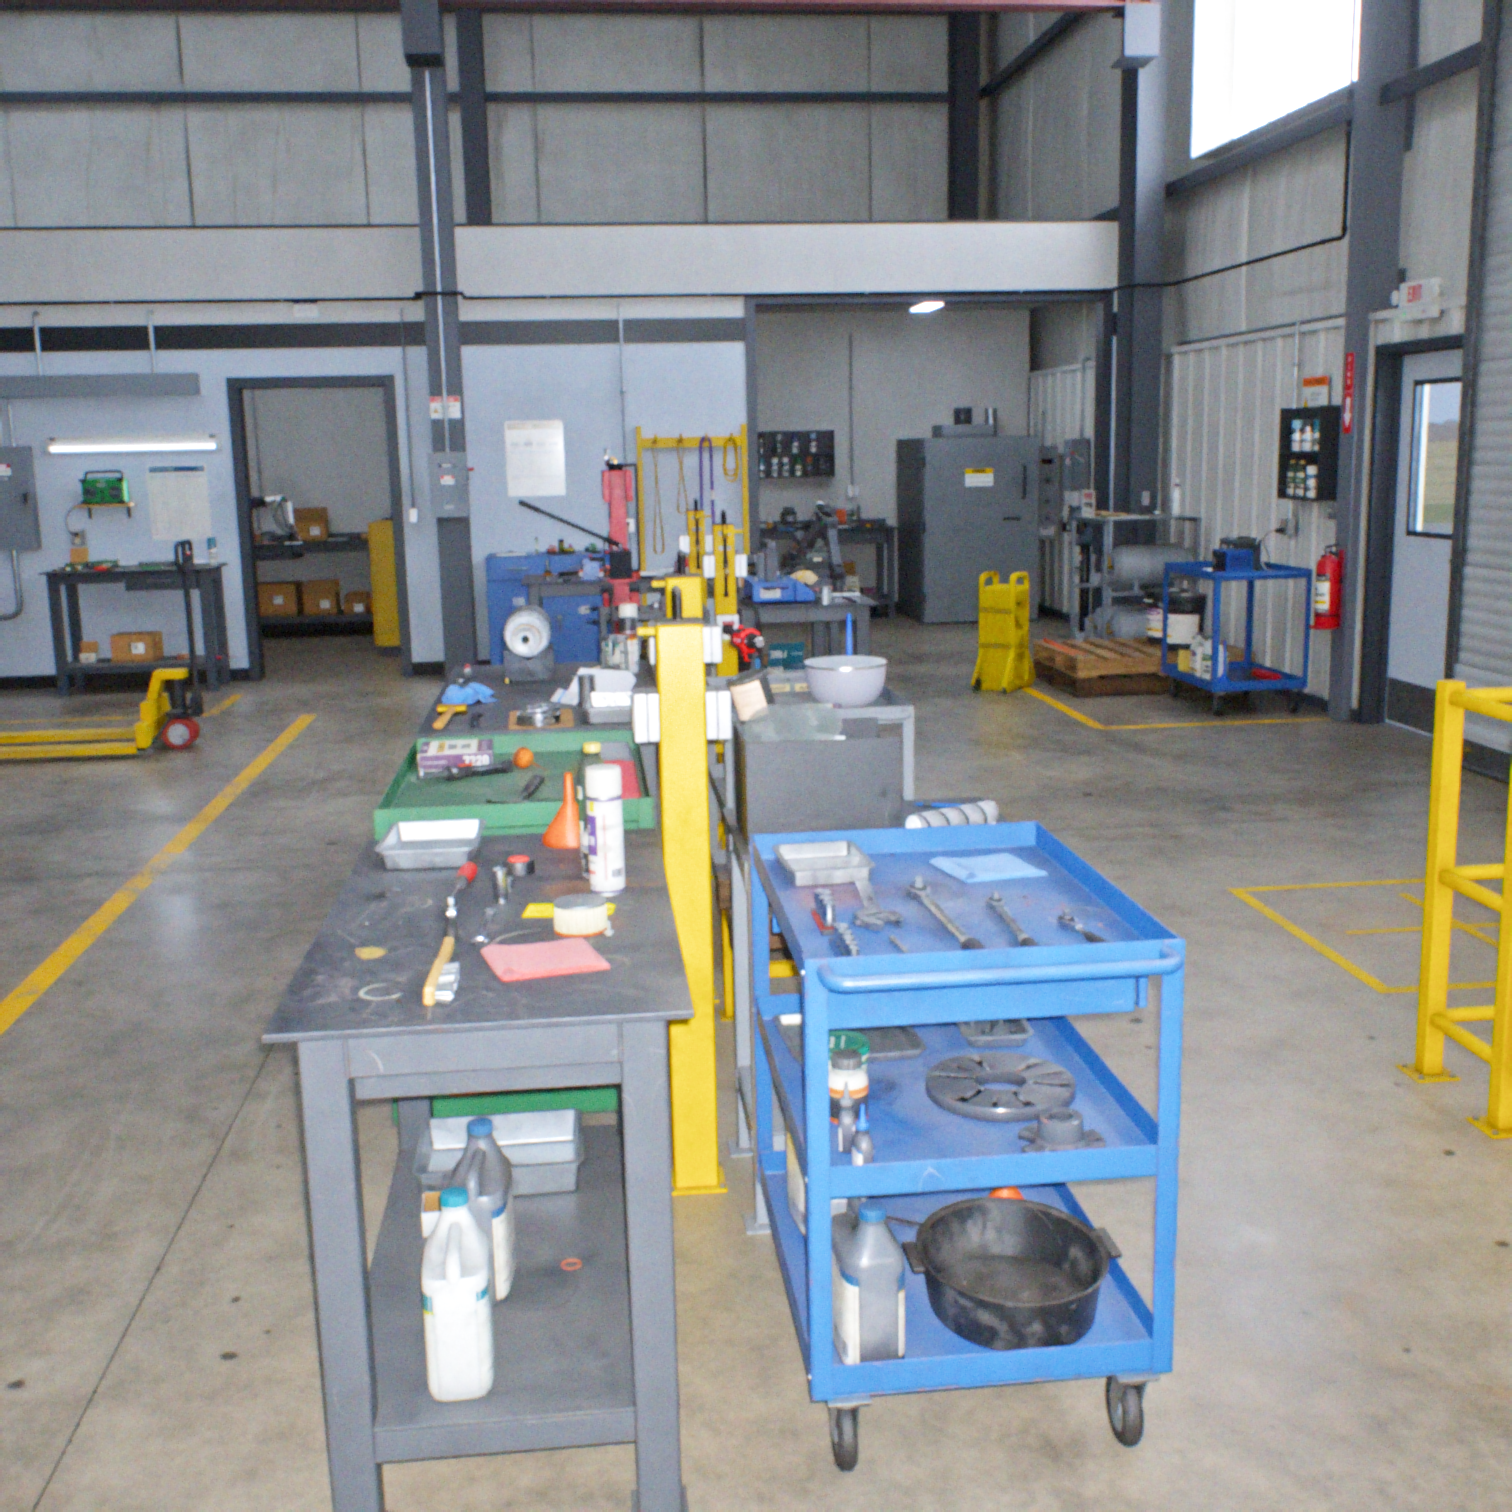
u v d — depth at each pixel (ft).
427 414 39.665
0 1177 12.600
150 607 39.790
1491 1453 8.798
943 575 49.489
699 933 11.753
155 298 38.505
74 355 38.541
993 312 52.380
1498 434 25.706
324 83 56.123
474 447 39.929
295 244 38.623
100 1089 14.322
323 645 47.596
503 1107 12.226
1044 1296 9.436
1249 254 36.357
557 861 10.641
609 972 8.356
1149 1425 9.114
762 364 51.889
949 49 57.606
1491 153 25.674
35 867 22.228
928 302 40.544
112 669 38.257
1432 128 28.598
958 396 52.752
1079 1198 11.860
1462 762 26.895
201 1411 9.446
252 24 55.492
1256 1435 9.001
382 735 32.095
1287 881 20.168
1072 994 8.742
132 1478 8.838
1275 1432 9.025
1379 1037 14.892
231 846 23.185
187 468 39.286
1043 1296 9.436
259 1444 9.118
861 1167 8.315
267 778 28.044
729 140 57.872
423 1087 8.076
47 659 39.751
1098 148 46.517
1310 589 31.766
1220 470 37.454
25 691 39.370
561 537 40.557
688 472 40.604
